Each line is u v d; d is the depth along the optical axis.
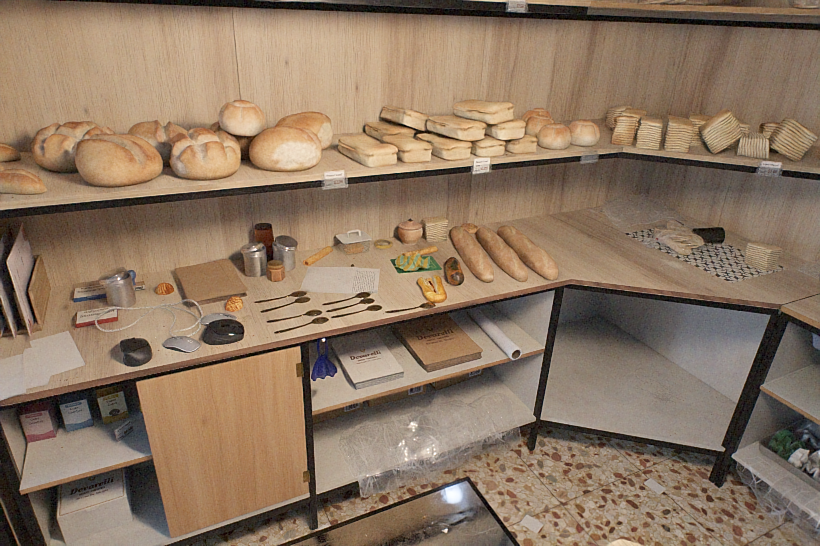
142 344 1.536
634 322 3.051
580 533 2.130
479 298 1.942
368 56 2.054
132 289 1.794
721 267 2.259
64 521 1.750
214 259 2.118
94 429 1.770
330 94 2.051
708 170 2.706
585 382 2.680
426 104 2.240
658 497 2.305
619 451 2.542
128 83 1.753
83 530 1.796
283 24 1.880
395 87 2.151
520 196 2.660
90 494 1.821
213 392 1.653
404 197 2.376
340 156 1.802
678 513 2.234
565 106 2.554
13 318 1.601
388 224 2.397
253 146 1.589
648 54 2.644
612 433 2.394
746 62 2.457
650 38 2.609
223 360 1.623
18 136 1.684
